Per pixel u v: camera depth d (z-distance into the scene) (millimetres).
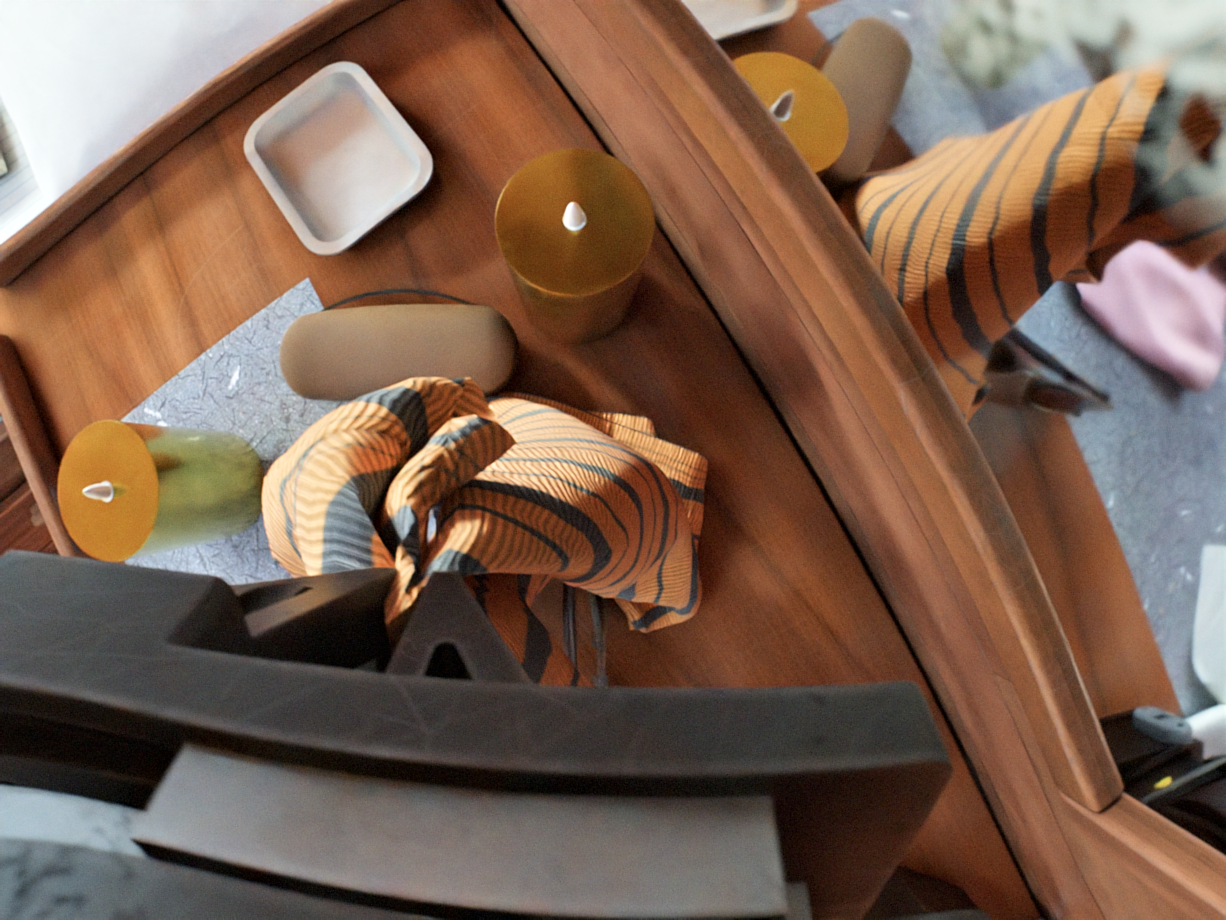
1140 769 187
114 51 460
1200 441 110
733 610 420
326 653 70
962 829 421
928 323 194
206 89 387
